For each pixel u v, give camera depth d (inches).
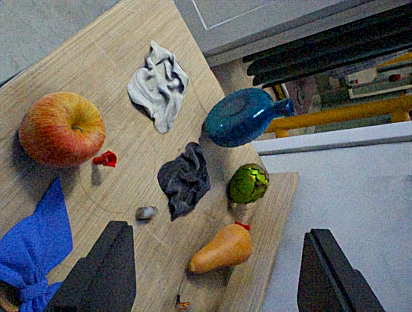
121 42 17.20
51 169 13.56
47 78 13.80
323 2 53.44
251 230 25.24
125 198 16.43
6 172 12.19
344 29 66.37
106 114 16.01
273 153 32.06
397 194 22.12
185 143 20.53
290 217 25.21
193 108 21.52
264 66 79.98
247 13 60.24
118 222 4.10
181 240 19.38
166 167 18.55
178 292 18.76
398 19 64.54
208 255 19.33
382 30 63.91
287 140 31.81
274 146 32.07
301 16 58.05
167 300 18.02
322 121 71.92
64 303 2.78
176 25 20.95
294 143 30.87
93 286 3.06
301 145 30.13
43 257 12.46
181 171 19.75
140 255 16.83
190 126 21.09
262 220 25.45
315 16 57.09
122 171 16.44
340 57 70.57
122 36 17.29
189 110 21.17
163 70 19.50
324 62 72.65
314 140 29.75
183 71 19.93
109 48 16.54
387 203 21.99
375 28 66.09
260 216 25.87
